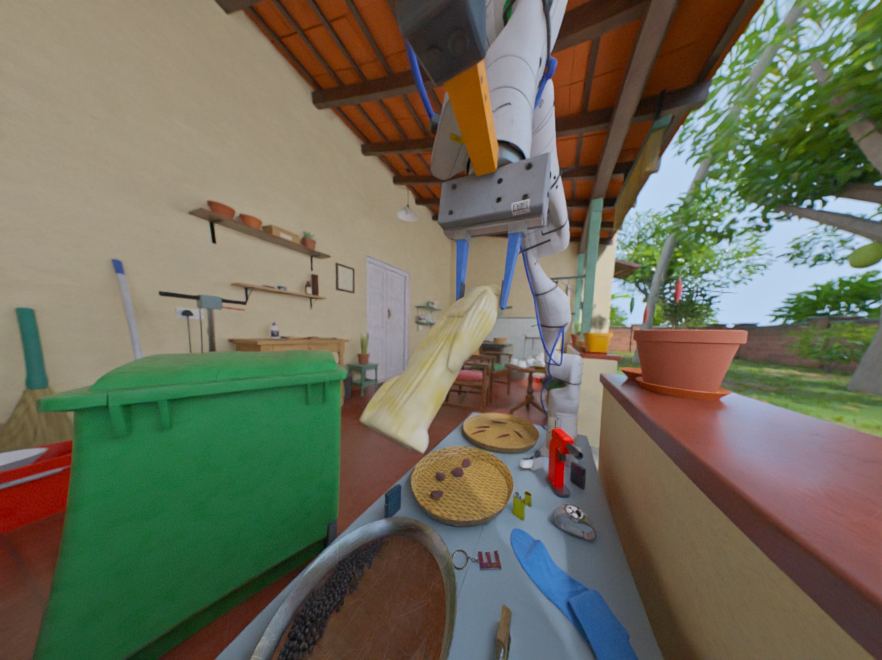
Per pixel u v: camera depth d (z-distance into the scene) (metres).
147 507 0.581
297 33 2.046
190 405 0.595
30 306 1.401
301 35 2.047
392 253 3.680
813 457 0.311
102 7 1.625
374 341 3.558
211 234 1.866
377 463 1.446
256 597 0.782
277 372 0.702
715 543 0.281
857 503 0.236
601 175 2.180
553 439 0.562
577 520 0.424
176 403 0.583
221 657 0.300
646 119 1.797
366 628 0.304
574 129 1.965
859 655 0.183
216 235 1.890
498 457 0.687
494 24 0.253
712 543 0.285
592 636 0.304
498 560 0.382
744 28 1.517
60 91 1.493
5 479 1.111
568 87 1.823
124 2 1.683
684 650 0.365
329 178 2.684
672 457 0.328
